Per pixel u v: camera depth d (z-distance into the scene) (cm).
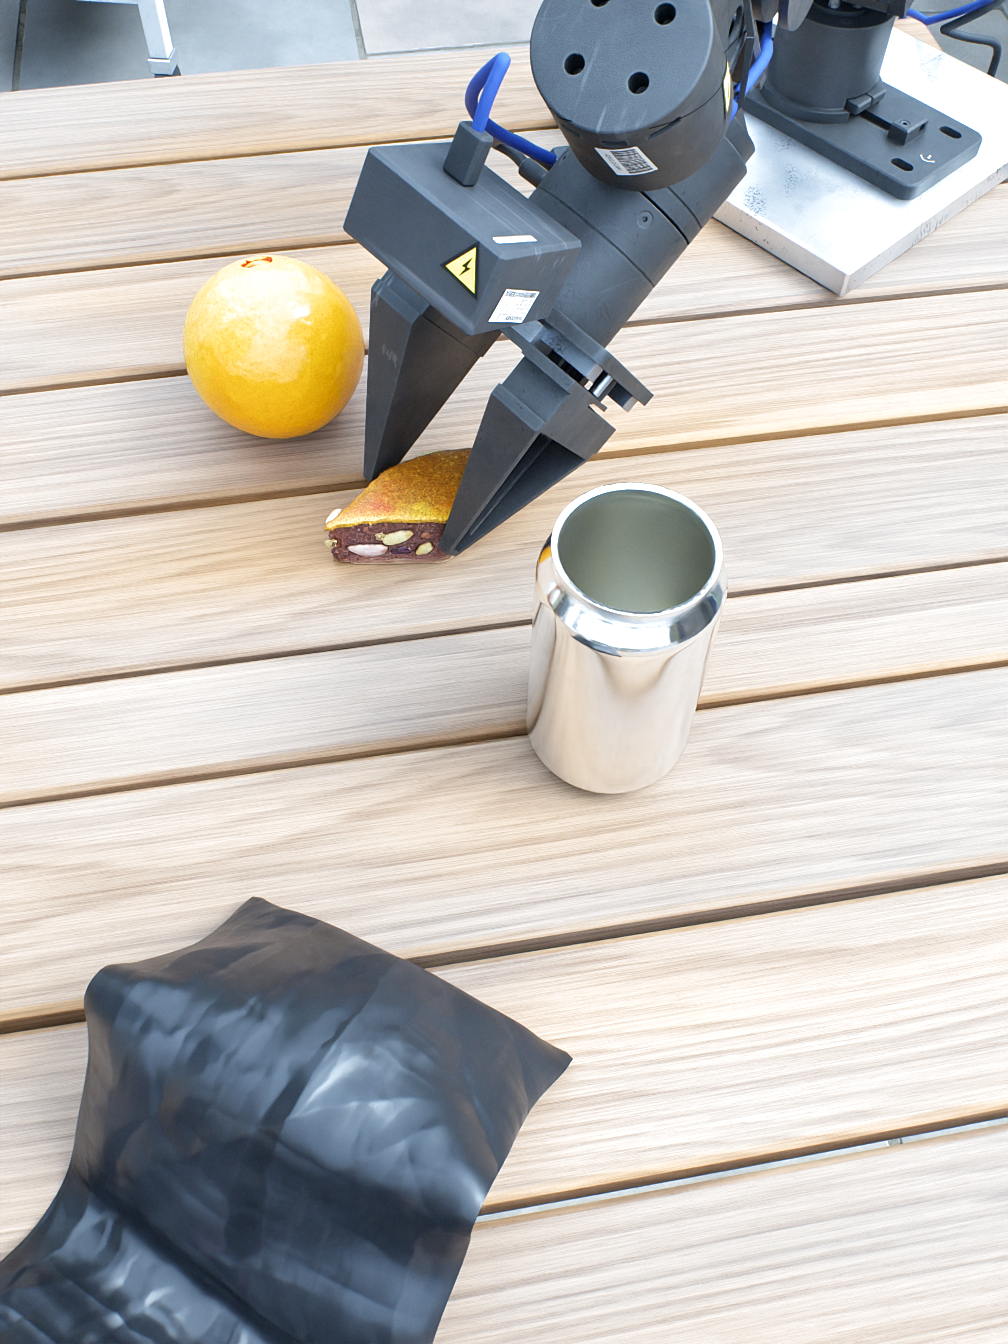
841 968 45.5
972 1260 40.1
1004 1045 44.0
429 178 40.8
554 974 45.3
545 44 39.8
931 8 222.5
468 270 39.9
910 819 49.0
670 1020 44.4
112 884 47.0
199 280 66.1
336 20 217.1
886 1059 43.7
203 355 54.4
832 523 57.4
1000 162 70.2
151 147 72.7
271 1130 34.9
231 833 48.2
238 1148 35.4
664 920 47.2
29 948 45.5
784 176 69.0
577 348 46.6
